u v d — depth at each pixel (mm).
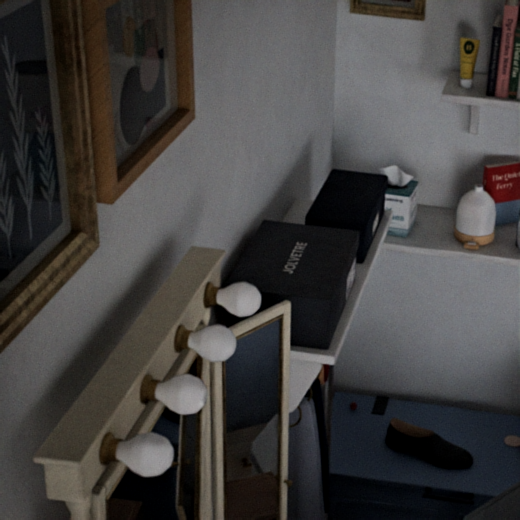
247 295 1773
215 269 1809
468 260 3053
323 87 3021
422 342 3530
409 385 3611
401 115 3191
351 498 3247
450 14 3040
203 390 1542
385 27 3080
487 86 2918
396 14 3031
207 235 2111
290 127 2687
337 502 3264
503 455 3330
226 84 2111
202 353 1658
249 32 2226
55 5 1331
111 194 1537
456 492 3173
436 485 3183
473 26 3047
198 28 1907
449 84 2991
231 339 1662
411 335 3524
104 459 1420
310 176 2997
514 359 3515
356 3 3035
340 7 3071
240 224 2339
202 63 1952
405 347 3547
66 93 1381
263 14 2314
